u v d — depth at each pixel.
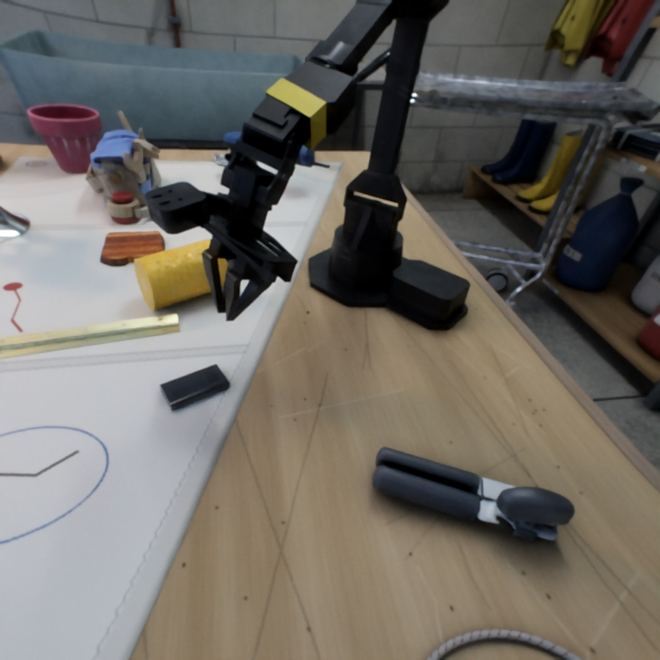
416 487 0.464
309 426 0.556
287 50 2.621
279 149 0.450
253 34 2.547
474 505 0.457
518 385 0.637
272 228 0.975
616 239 1.970
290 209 1.057
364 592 0.414
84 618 0.390
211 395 0.586
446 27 2.703
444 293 0.712
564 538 0.468
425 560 0.440
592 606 0.424
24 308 0.705
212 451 0.520
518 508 0.435
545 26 2.813
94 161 0.928
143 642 0.378
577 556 0.455
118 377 0.602
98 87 2.024
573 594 0.429
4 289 0.740
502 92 1.712
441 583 0.425
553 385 0.642
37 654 0.375
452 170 3.259
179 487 0.483
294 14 2.526
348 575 0.424
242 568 0.424
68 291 0.747
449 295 0.709
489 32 2.765
